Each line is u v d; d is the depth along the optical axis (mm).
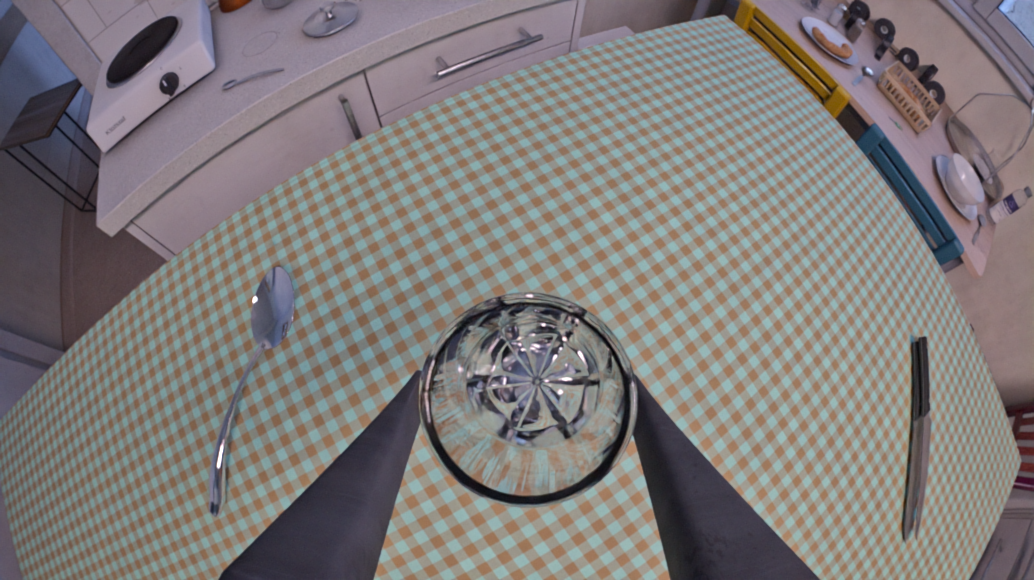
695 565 81
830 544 410
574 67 659
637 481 442
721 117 645
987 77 685
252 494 401
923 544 397
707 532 88
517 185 566
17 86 883
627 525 424
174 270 491
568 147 594
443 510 420
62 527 312
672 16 1474
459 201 552
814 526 421
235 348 462
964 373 508
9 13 748
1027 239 763
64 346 1026
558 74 650
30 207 973
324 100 559
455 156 578
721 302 525
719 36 740
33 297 903
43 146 1109
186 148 415
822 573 395
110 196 385
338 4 500
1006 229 844
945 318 546
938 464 447
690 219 566
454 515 419
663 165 595
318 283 501
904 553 394
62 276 1140
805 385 491
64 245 1204
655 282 529
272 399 445
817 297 538
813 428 470
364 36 489
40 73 1073
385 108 655
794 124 663
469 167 572
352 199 545
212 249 507
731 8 1540
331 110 585
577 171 580
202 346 458
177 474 392
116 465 376
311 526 85
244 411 436
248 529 383
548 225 547
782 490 440
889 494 433
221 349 460
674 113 637
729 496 99
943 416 477
